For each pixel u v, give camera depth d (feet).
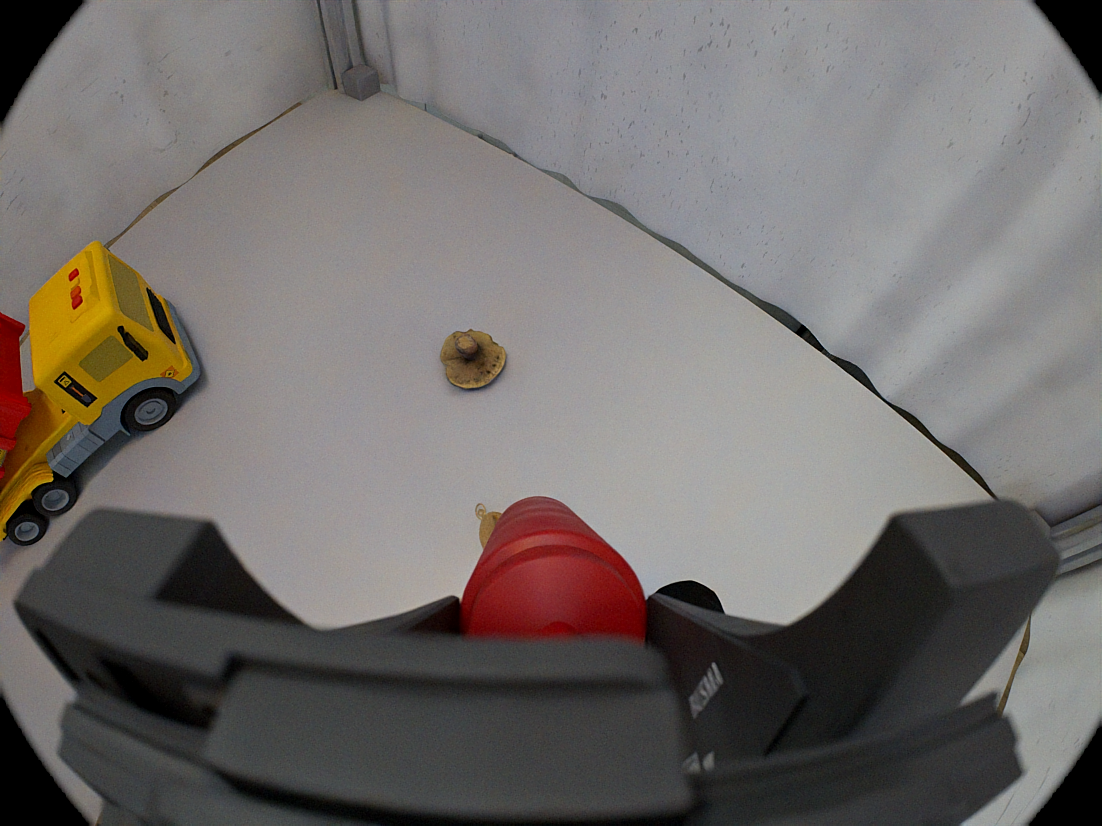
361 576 1.181
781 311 3.096
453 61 1.677
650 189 1.608
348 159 1.803
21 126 0.814
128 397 1.114
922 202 1.033
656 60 1.245
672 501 1.331
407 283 1.559
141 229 1.607
